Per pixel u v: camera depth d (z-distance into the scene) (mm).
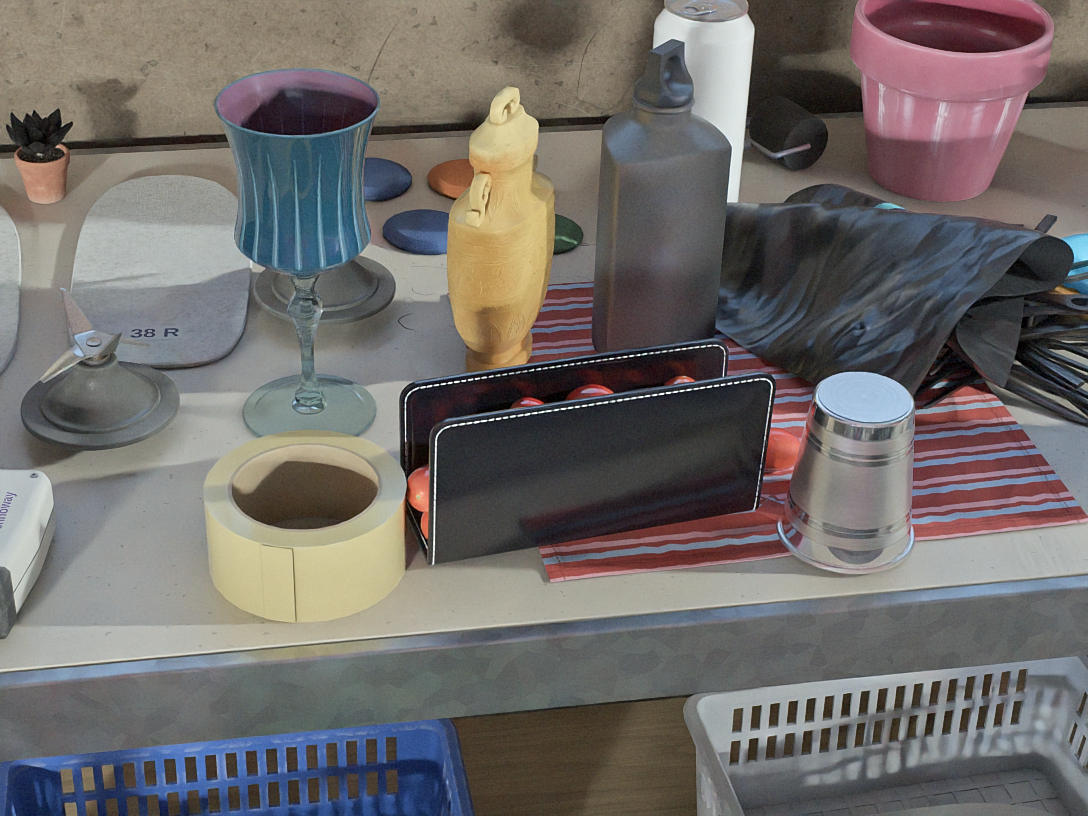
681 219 1155
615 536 1060
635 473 1036
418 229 1336
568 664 1003
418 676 990
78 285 1264
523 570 1035
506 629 995
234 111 1063
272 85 1080
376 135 1477
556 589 1023
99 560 1031
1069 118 1542
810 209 1258
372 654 977
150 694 965
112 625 987
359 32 1454
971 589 1034
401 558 1020
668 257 1167
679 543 1057
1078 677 1654
